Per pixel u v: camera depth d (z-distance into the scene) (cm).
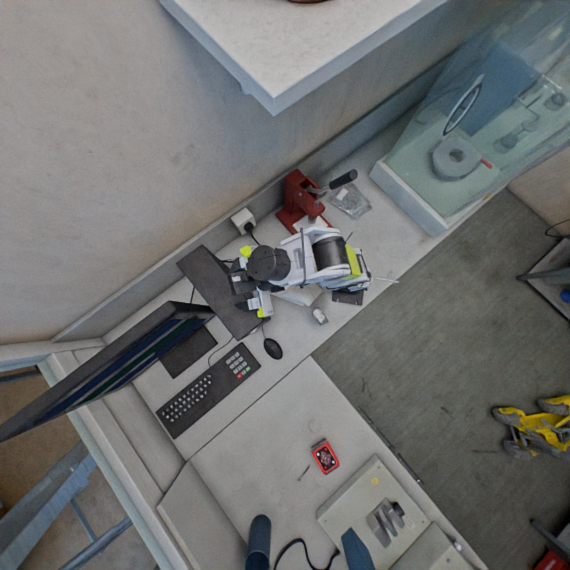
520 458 127.1
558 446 116.1
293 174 62.2
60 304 49.5
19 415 35.7
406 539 60.0
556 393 144.2
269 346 69.6
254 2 20.6
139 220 45.0
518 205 169.8
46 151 26.8
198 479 63.9
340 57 19.9
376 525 57.3
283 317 74.3
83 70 23.5
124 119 29.4
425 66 72.1
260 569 54.5
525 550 128.0
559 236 163.3
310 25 20.0
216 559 52.3
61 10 19.7
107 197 36.6
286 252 27.0
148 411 68.8
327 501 63.7
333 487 64.9
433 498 132.8
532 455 126.3
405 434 139.4
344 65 21.0
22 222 31.3
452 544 58.8
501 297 156.2
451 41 70.1
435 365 147.3
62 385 36.5
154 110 30.9
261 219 80.7
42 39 20.3
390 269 77.6
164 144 35.7
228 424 68.3
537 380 145.7
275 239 79.6
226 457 66.3
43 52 20.9
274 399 69.4
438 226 74.3
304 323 73.9
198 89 32.5
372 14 20.3
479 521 130.6
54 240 36.6
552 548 128.2
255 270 27.7
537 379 145.8
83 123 27.0
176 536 49.2
